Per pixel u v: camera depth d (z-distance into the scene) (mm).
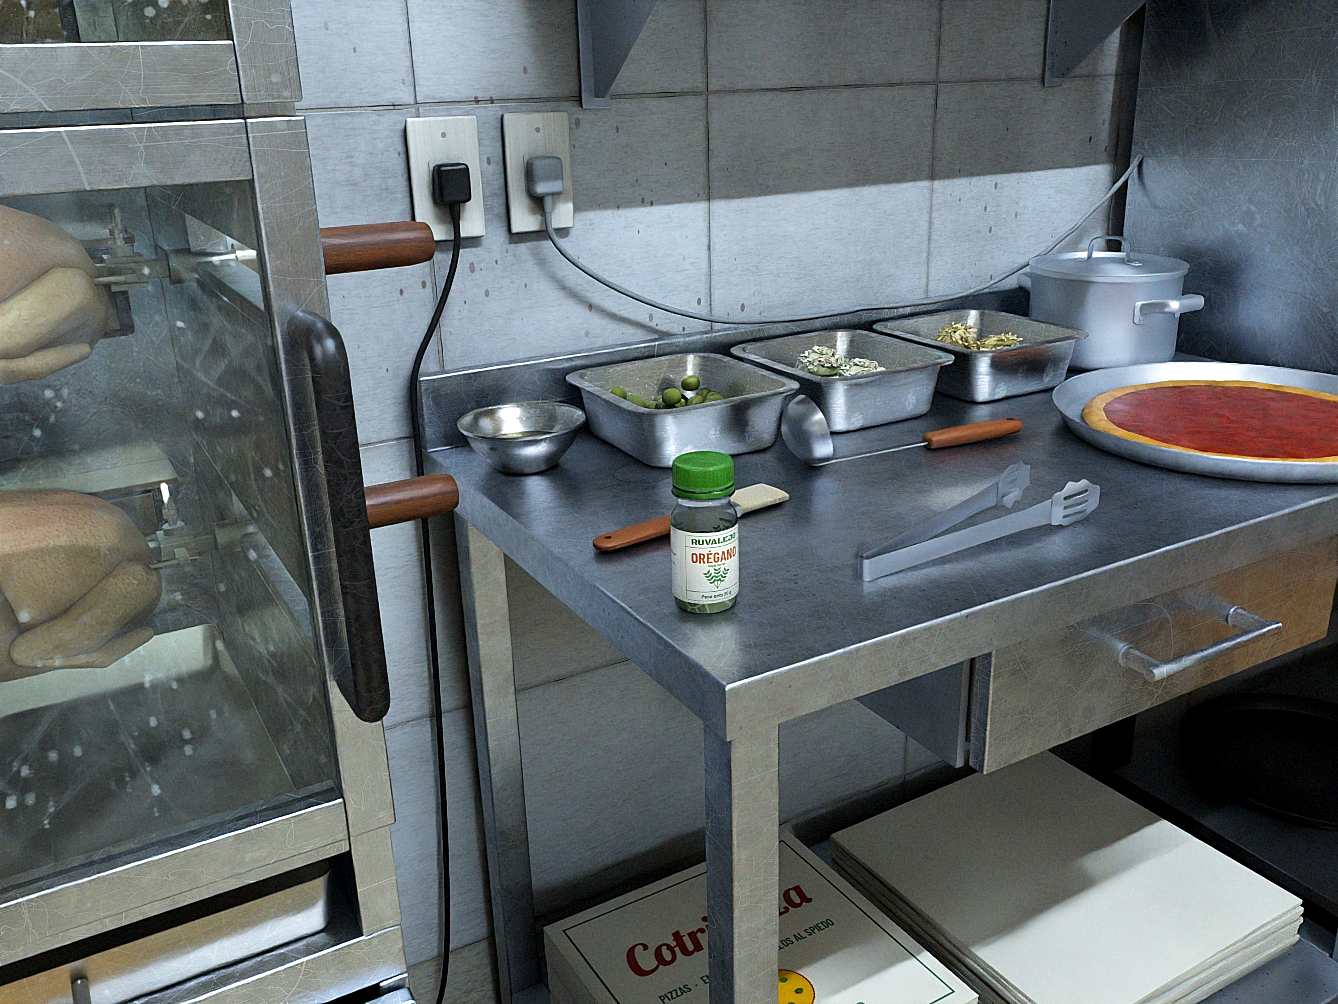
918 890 1483
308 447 606
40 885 609
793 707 780
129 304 960
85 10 916
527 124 1190
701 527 871
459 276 1214
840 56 1365
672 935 1323
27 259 724
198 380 914
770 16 1305
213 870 648
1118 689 1004
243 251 816
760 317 1414
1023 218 1580
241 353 715
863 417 1242
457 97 1160
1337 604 2275
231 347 743
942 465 1138
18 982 652
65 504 809
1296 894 1855
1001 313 1483
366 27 1100
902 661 820
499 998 1518
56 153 513
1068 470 1113
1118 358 1427
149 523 1012
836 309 1468
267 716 949
